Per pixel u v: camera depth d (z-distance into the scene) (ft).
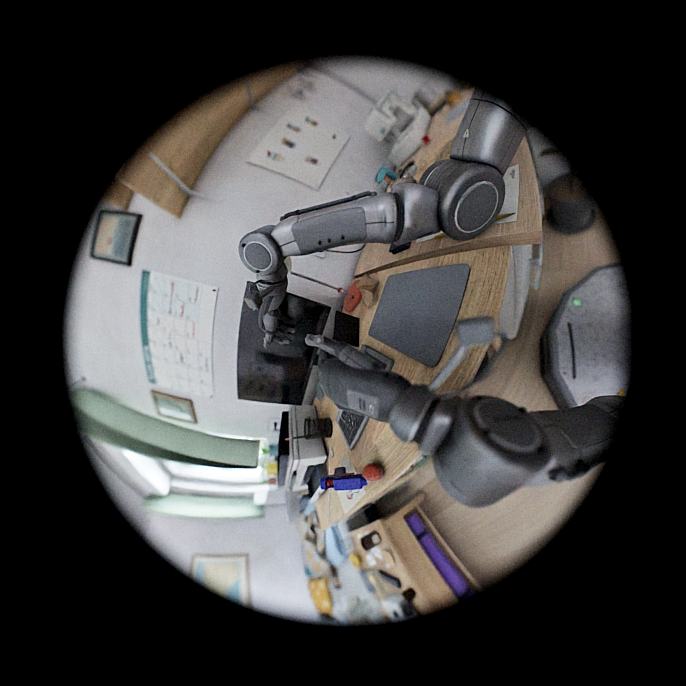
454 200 0.292
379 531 1.085
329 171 1.243
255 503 2.549
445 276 0.598
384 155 1.342
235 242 1.191
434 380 0.323
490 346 1.686
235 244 1.201
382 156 1.343
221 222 1.016
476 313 0.447
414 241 0.869
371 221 0.452
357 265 1.894
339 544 1.417
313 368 2.233
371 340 1.147
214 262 1.157
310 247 0.540
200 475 2.086
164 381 1.151
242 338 1.191
